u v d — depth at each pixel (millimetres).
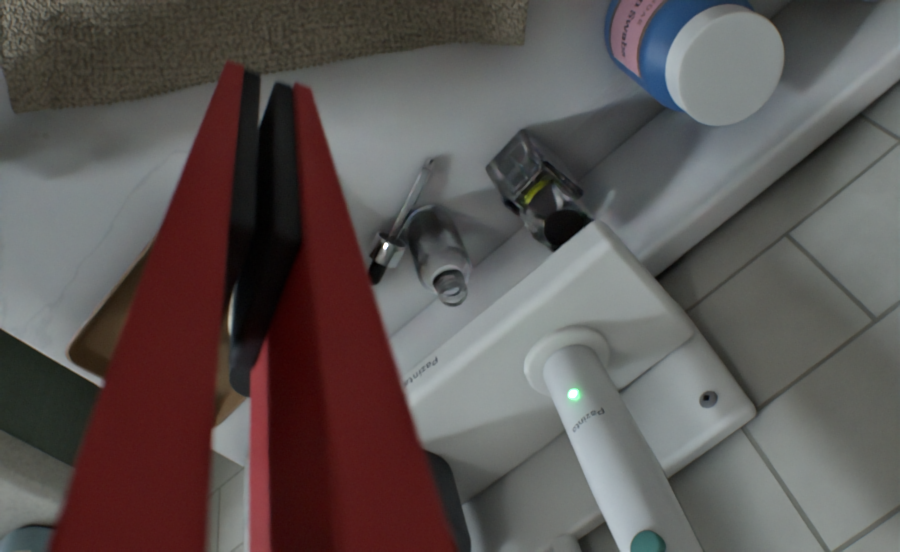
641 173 444
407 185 464
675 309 350
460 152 458
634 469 277
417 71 424
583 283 328
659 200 420
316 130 68
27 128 395
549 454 382
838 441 298
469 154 460
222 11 374
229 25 377
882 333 311
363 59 414
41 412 628
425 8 394
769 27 352
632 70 403
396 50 403
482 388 351
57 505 573
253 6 376
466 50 423
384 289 504
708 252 407
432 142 451
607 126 468
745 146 398
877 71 366
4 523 573
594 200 460
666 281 416
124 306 467
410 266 498
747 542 300
